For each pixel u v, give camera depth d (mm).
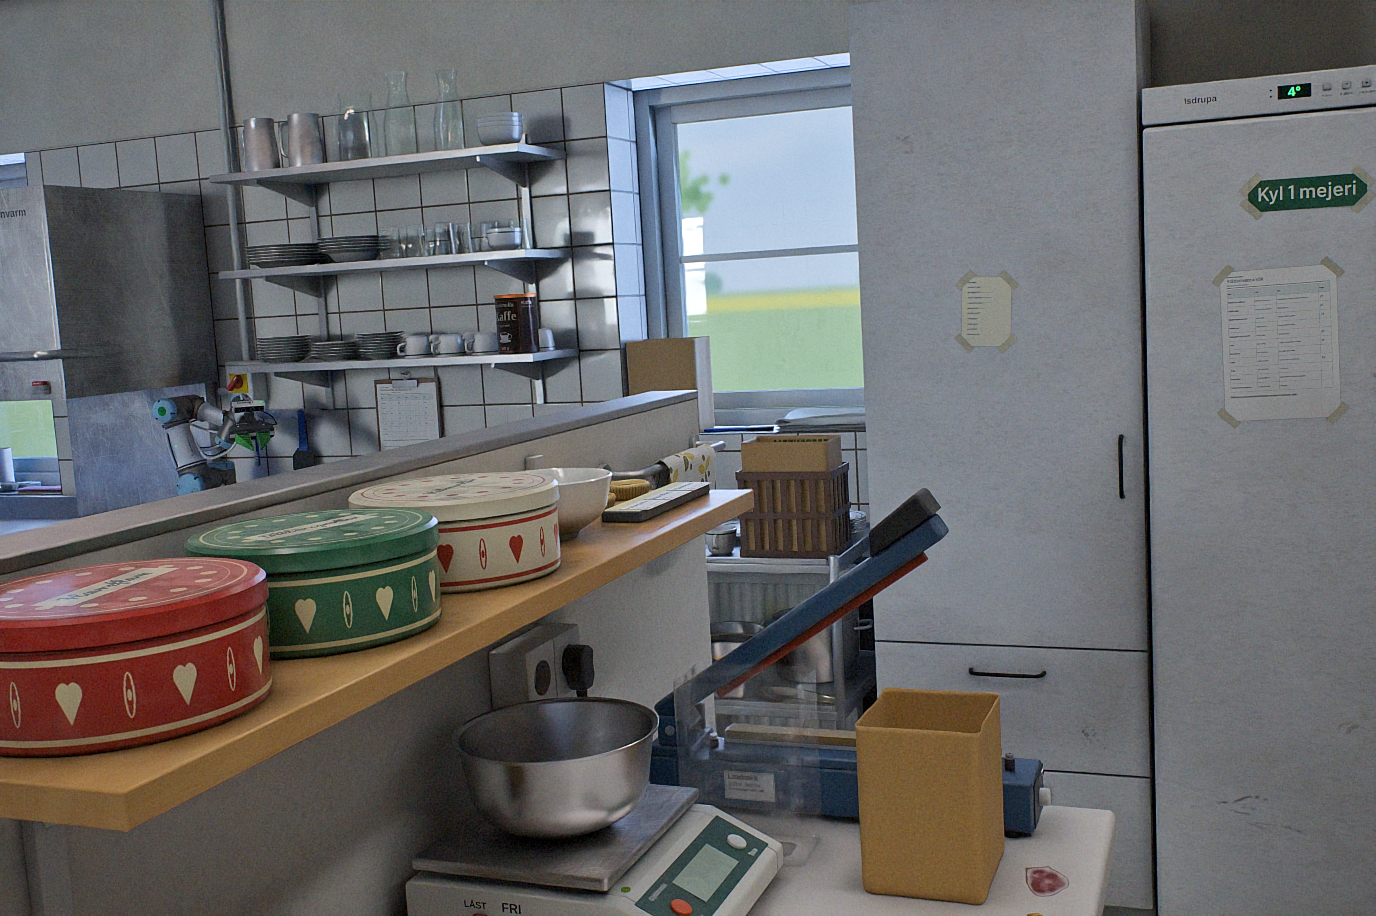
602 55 3834
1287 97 2637
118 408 4546
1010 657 3025
